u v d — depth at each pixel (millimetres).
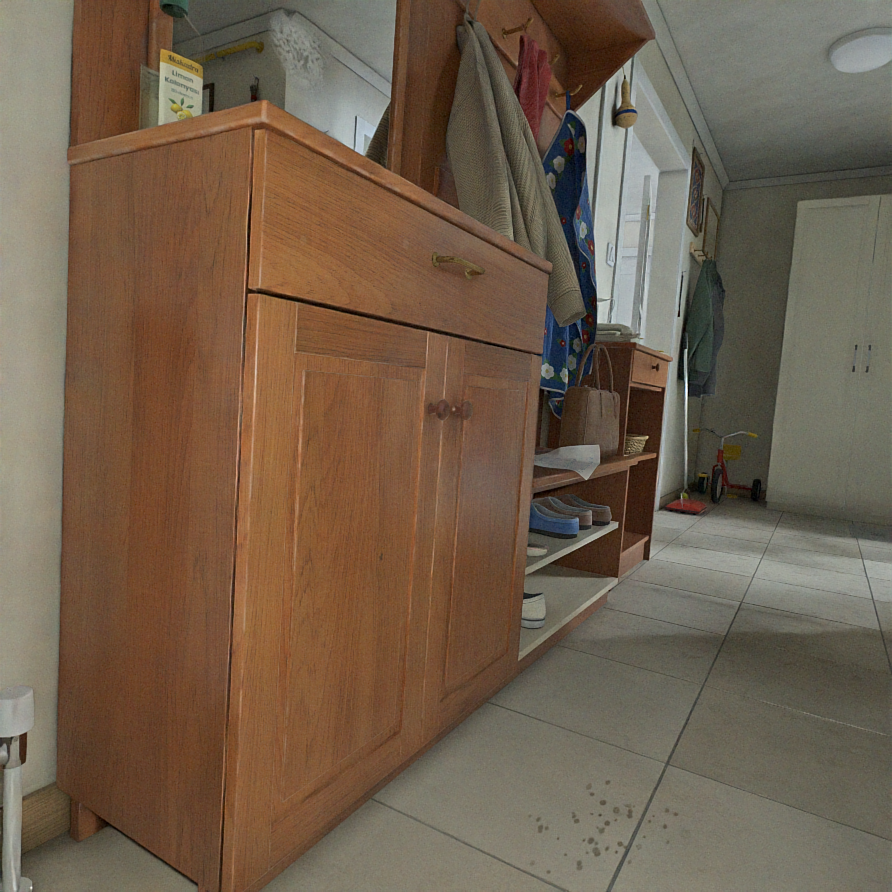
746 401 4925
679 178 3836
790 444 4291
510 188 1383
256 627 690
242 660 678
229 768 693
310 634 770
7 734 738
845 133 3946
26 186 774
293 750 764
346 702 845
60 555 854
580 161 2024
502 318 1124
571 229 1995
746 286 4900
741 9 2807
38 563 830
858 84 3363
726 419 5001
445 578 1039
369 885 829
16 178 764
